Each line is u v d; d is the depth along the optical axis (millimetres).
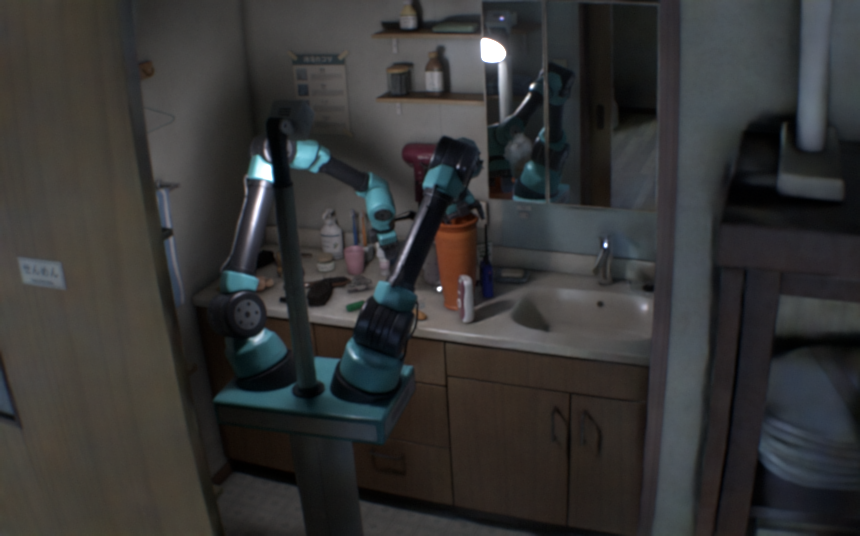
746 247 717
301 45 3171
